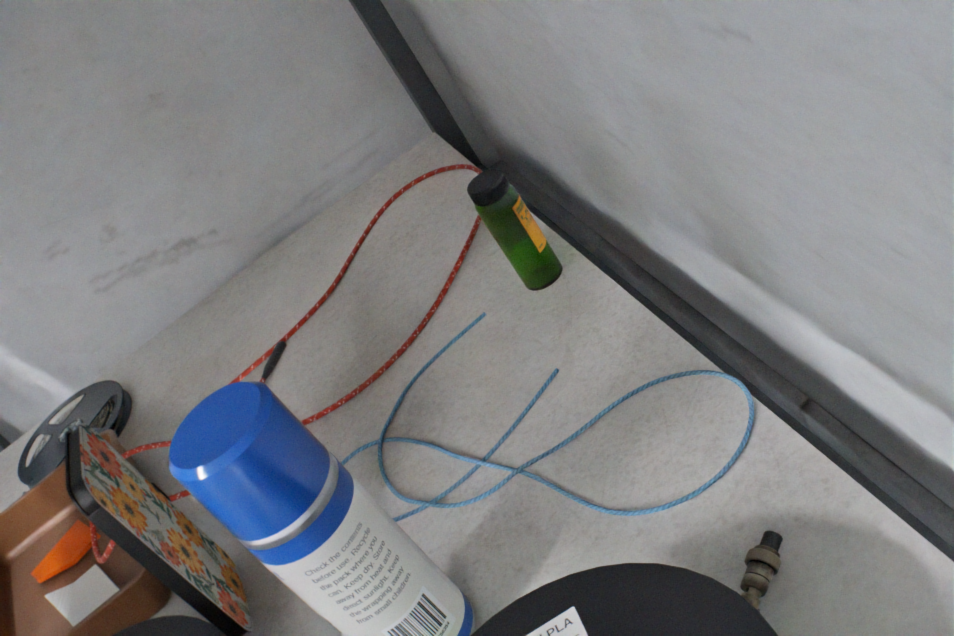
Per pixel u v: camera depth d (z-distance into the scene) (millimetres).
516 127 1045
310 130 1119
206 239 1109
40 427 1000
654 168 730
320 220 1092
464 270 898
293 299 991
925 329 509
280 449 491
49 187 1008
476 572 638
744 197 612
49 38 956
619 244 989
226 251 1125
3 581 838
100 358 1101
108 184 1036
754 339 797
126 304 1093
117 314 1092
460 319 847
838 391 698
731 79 516
